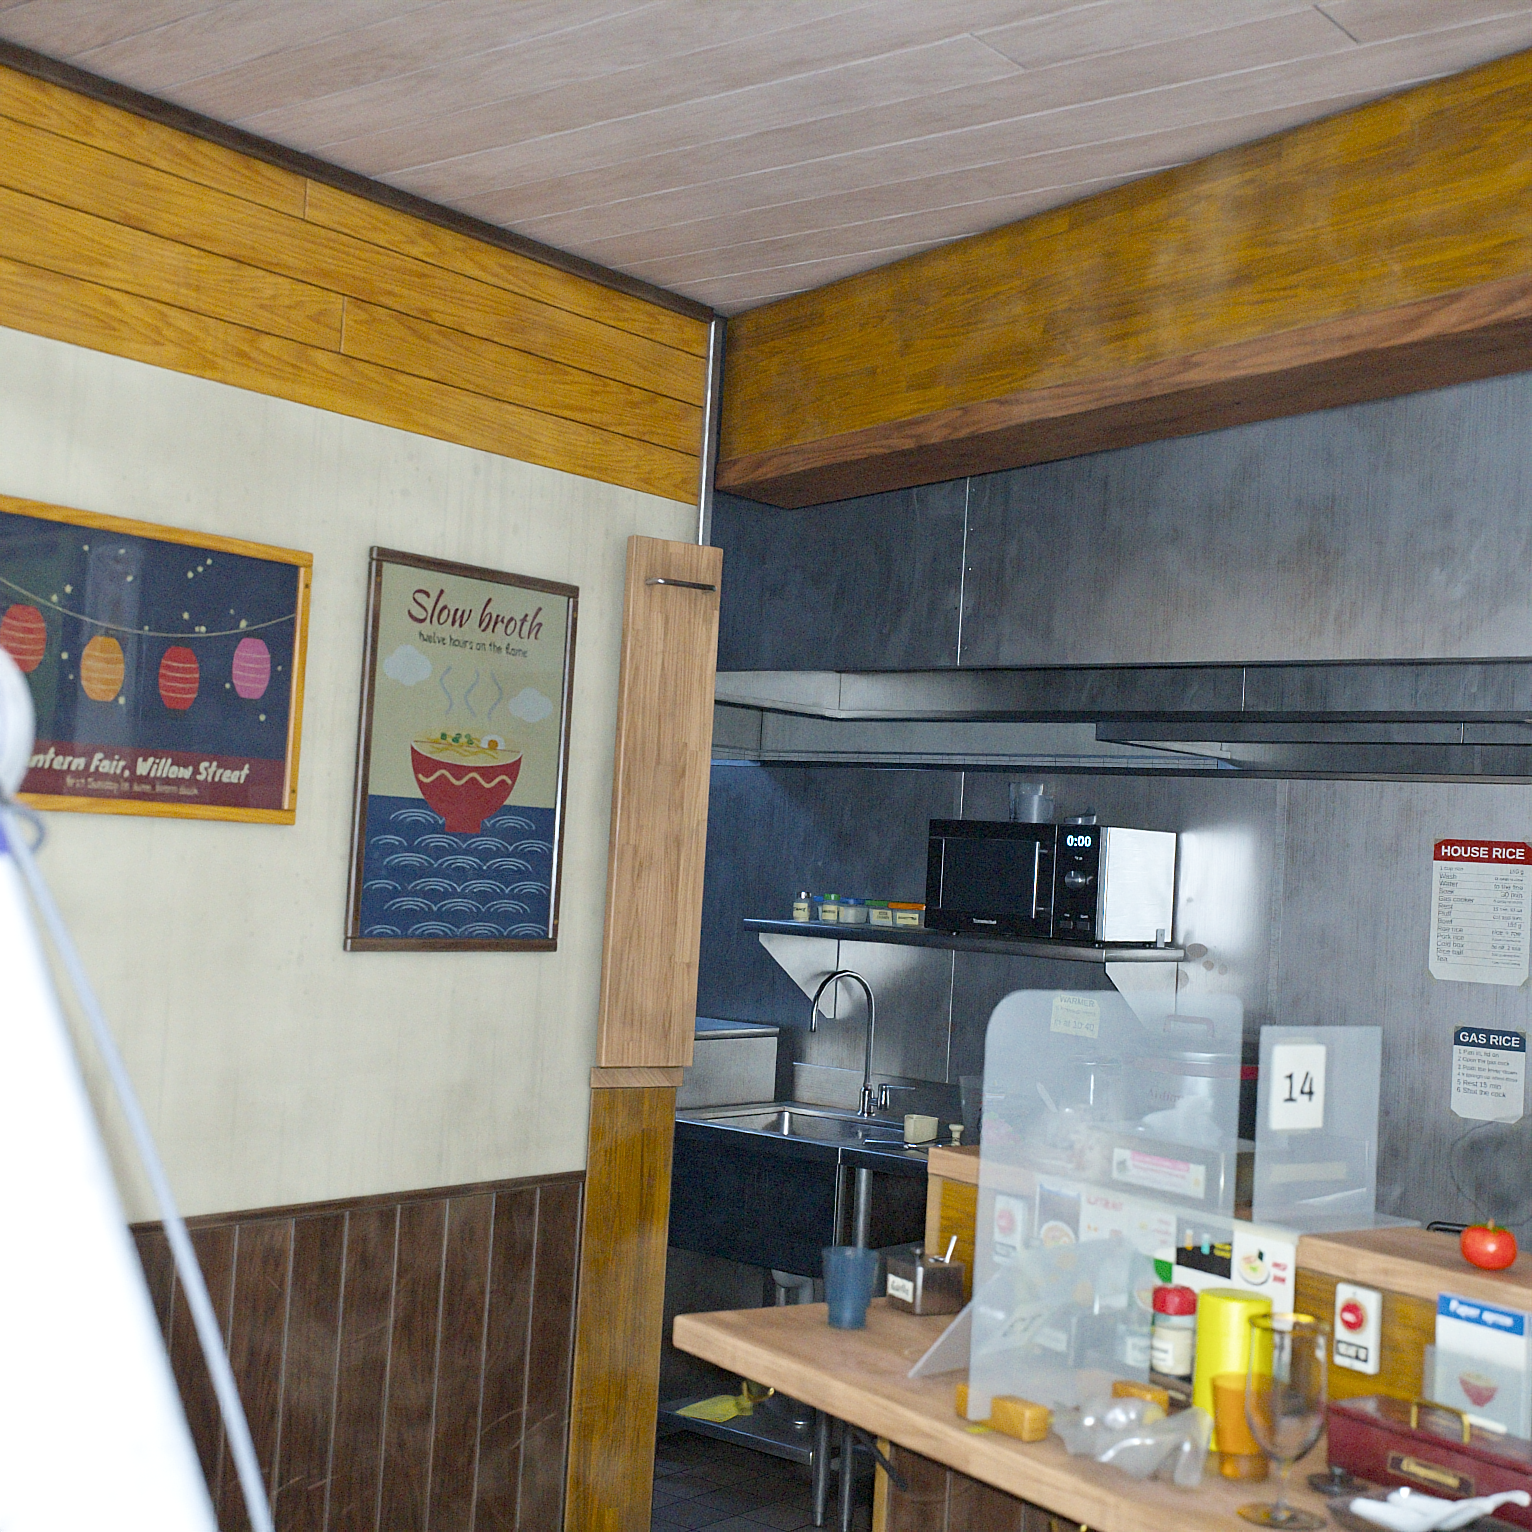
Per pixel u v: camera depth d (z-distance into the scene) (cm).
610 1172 370.0
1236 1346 216.6
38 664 282.2
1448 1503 195.8
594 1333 368.0
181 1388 302.9
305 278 317.0
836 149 298.9
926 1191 504.3
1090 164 299.2
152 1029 298.0
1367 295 267.0
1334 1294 229.8
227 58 277.7
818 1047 548.9
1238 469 411.0
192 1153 303.7
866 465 360.4
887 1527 281.4
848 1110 537.1
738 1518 471.5
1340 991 461.0
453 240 340.3
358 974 327.3
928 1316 273.5
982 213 324.2
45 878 284.4
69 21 268.3
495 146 306.2
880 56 263.9
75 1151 99.7
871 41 259.1
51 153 283.4
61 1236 97.7
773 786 564.6
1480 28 245.5
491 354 347.2
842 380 361.7
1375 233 266.7
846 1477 463.9
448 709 340.1
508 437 350.6
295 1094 318.1
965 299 335.0
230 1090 308.7
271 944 314.1
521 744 353.1
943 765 530.5
